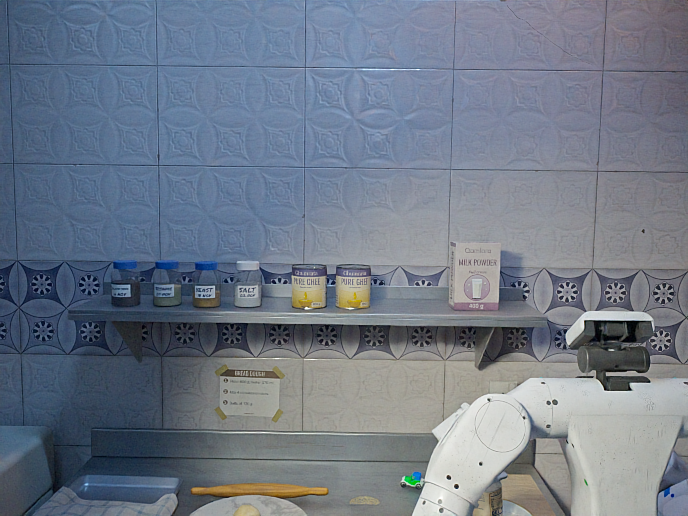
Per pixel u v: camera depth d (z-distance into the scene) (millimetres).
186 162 1988
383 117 1967
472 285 1810
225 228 2007
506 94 1956
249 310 1773
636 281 2010
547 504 1764
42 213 2009
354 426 2068
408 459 2040
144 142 1983
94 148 1986
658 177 1976
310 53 1950
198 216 2004
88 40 1953
